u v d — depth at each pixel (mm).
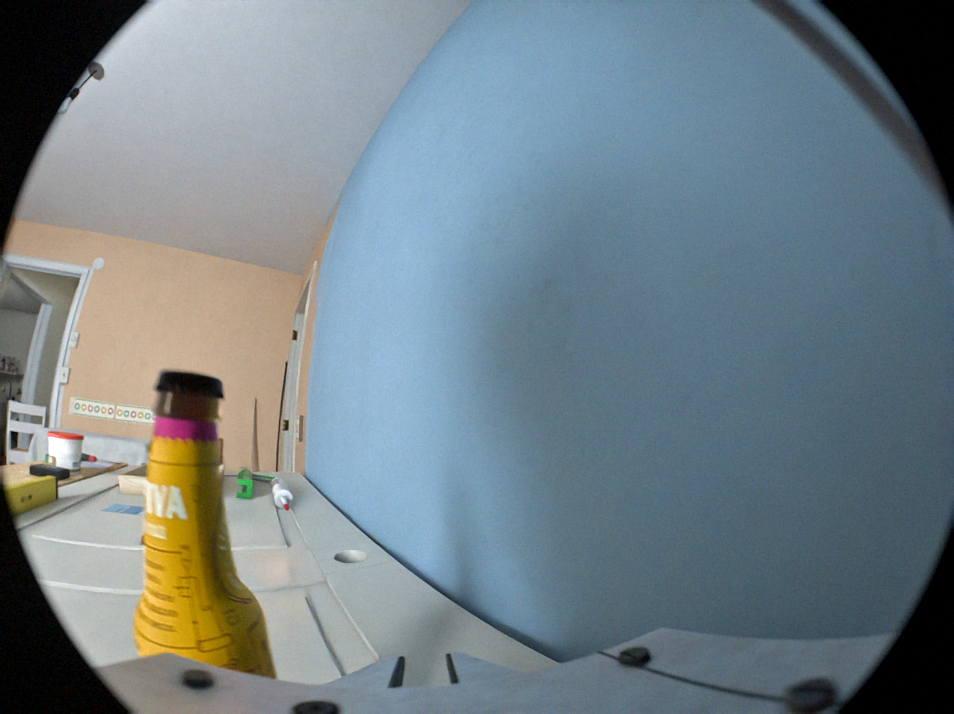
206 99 791
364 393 643
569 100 285
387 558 412
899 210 70
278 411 2249
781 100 118
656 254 204
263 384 2200
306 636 200
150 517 60
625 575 185
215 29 513
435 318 441
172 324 1732
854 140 84
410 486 439
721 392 161
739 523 137
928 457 57
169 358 1692
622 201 229
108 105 530
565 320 265
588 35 265
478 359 352
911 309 71
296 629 207
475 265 382
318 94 963
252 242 1949
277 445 2105
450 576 339
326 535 485
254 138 1097
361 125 1177
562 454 248
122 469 625
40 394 1277
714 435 160
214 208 1497
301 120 1075
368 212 893
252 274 2239
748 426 145
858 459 91
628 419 209
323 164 1379
